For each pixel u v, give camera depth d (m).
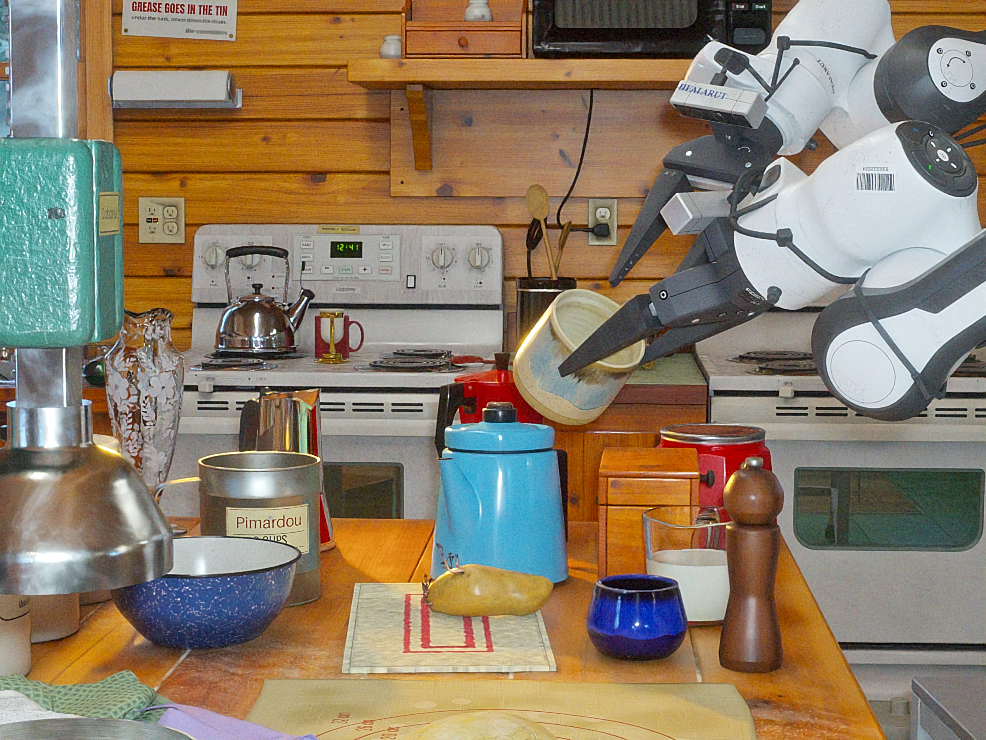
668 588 1.666
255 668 1.645
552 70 4.250
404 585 1.965
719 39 4.208
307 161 4.655
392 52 4.456
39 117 0.694
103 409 4.029
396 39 4.465
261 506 1.862
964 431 3.884
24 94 0.693
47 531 0.678
